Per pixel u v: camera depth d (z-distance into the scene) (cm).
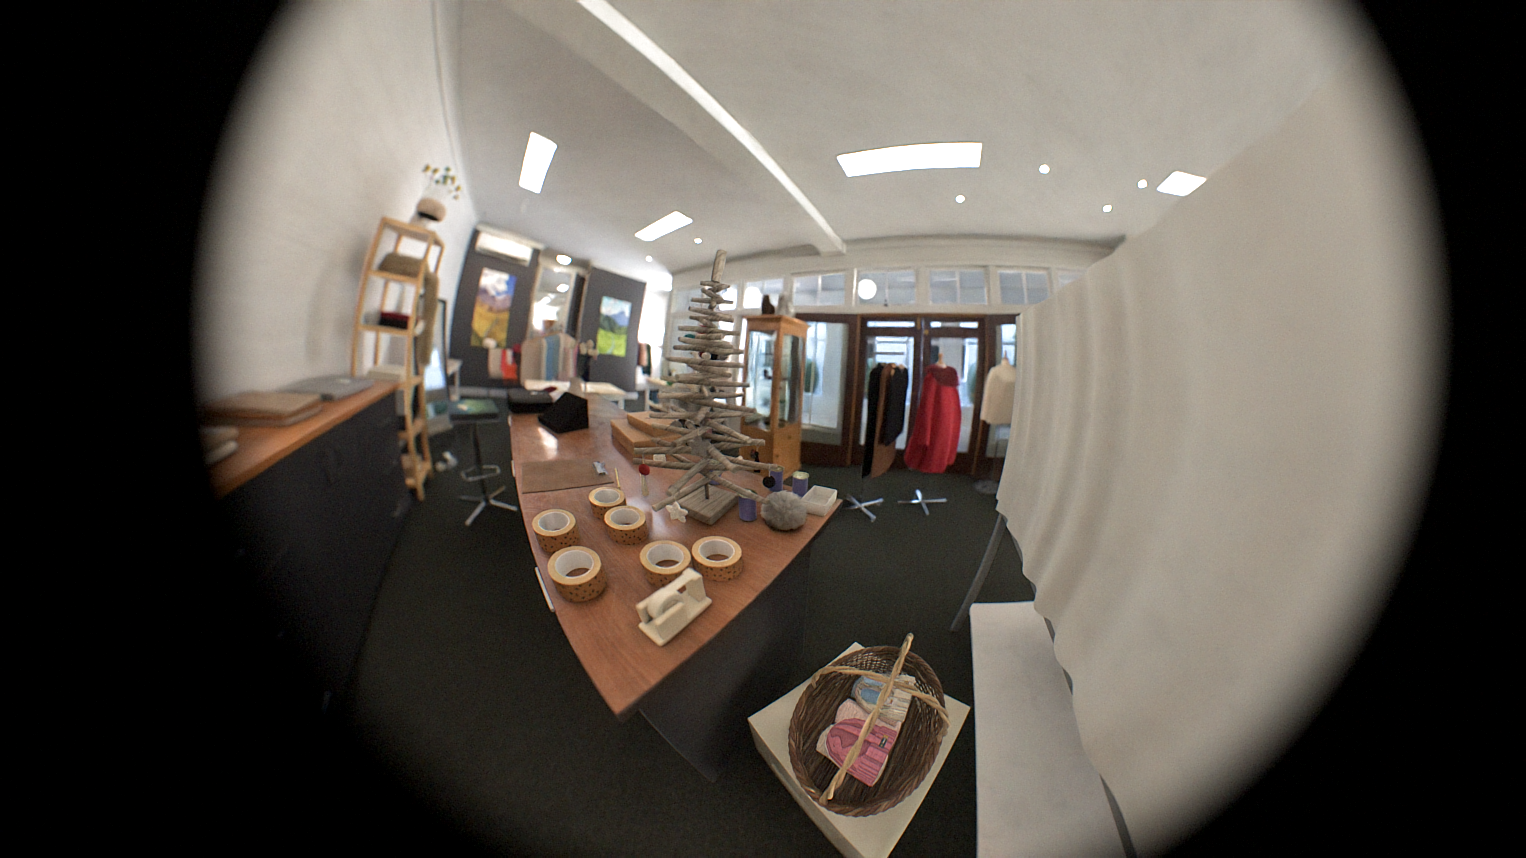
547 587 12.5
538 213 195.9
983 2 38.5
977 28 53.4
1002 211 215.5
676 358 63.3
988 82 84.3
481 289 177.9
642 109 111.0
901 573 107.8
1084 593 11.5
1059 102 73.4
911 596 85.8
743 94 117.9
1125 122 54.8
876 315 333.2
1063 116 81.2
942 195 216.8
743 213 283.9
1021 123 104.1
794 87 114.8
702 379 66.5
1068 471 31.2
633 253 390.8
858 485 251.2
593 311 418.6
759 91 116.7
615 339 471.6
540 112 71.3
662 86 88.1
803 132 157.9
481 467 54.3
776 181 202.6
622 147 143.1
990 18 45.2
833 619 73.1
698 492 64.8
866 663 29.6
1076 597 12.9
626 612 17.0
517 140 80.7
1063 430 37.3
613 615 15.2
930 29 62.8
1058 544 24.6
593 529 33.3
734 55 86.0
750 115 138.1
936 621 63.6
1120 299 22.4
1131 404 18.3
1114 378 22.9
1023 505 47.0
